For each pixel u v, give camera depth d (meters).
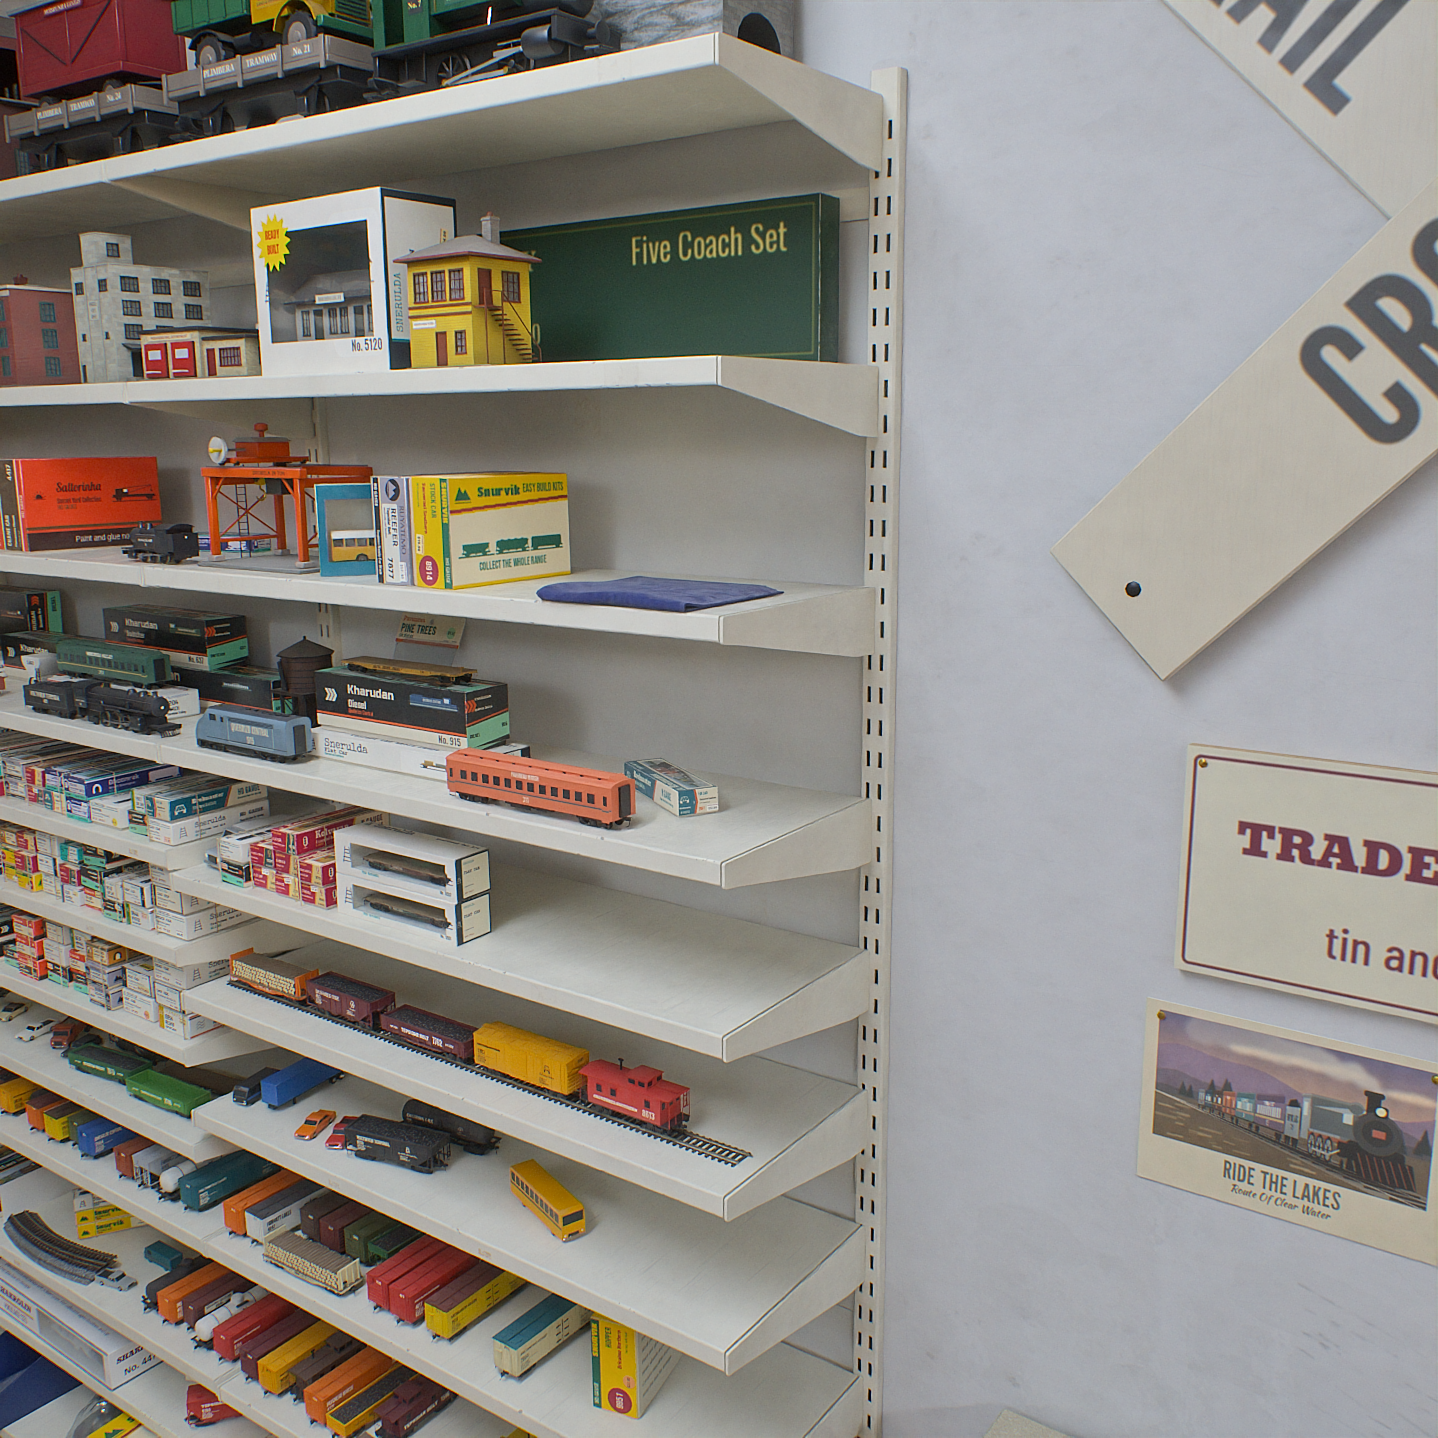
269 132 1.328
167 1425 1.900
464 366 1.265
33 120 1.572
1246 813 1.152
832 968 1.342
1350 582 1.087
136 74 1.500
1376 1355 1.180
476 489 1.325
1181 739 1.186
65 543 1.778
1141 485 1.145
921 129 1.227
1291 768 1.125
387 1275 1.597
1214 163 1.092
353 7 1.329
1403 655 1.074
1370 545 1.074
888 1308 1.474
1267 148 1.068
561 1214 1.418
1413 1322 1.157
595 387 1.153
